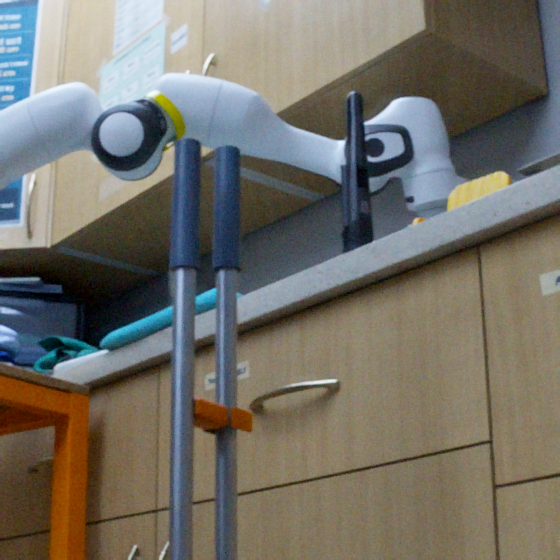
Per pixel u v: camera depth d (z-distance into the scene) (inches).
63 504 64.25
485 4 75.30
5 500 76.52
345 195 54.77
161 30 96.39
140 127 66.84
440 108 79.78
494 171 80.53
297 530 52.46
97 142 66.89
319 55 77.90
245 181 91.31
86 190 101.06
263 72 82.85
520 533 42.43
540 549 41.53
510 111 80.44
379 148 69.25
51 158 70.10
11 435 77.68
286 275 96.98
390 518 47.97
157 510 62.16
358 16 75.38
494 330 45.63
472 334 46.52
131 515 64.11
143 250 105.58
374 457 49.51
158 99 68.70
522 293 44.86
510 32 76.46
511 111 80.36
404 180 70.87
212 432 41.80
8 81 110.77
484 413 45.13
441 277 48.59
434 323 48.36
